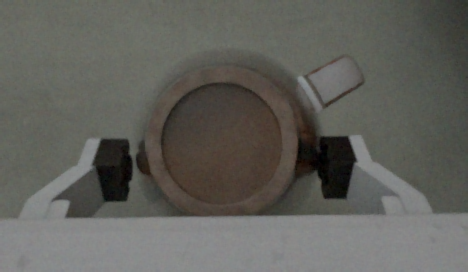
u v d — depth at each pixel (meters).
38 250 0.113
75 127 0.273
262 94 0.148
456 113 0.510
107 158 0.155
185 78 0.149
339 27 0.455
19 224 0.120
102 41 0.305
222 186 0.151
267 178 0.150
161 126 0.149
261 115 0.150
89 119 0.279
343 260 0.110
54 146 0.262
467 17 0.620
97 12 0.312
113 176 0.155
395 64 0.483
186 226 0.119
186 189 0.151
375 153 0.410
